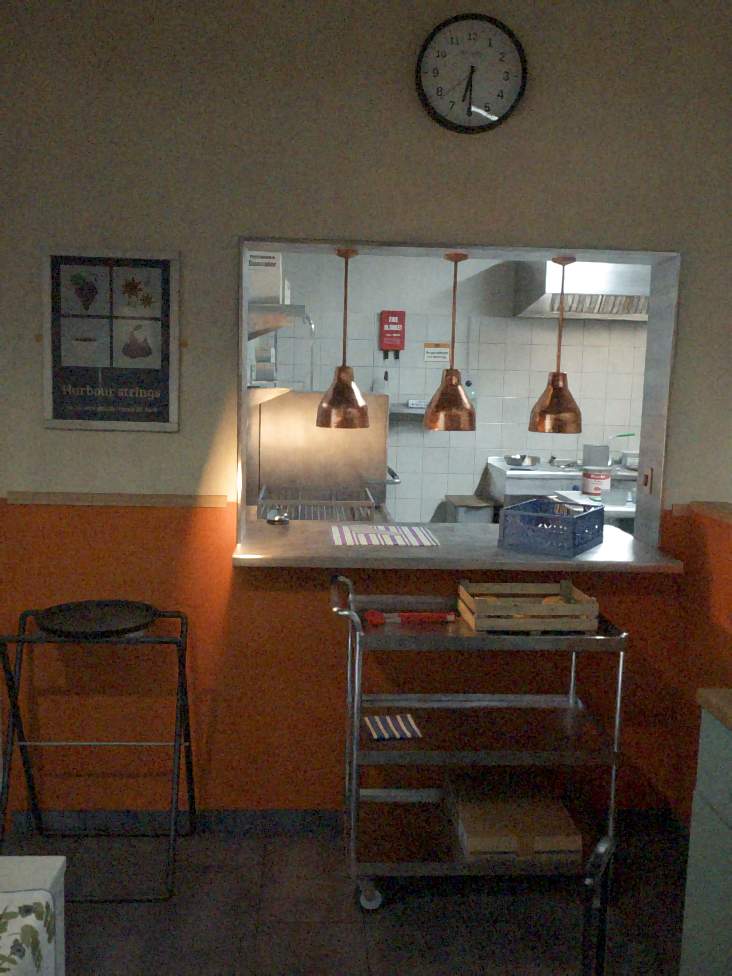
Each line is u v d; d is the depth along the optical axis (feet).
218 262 9.233
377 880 8.546
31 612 9.278
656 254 9.433
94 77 8.937
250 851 9.604
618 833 10.196
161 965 7.727
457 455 22.893
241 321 9.284
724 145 9.367
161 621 9.682
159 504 9.496
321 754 9.975
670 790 10.264
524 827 8.658
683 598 9.977
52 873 4.639
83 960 7.765
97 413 9.330
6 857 4.779
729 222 9.472
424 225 9.301
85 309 9.189
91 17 8.864
